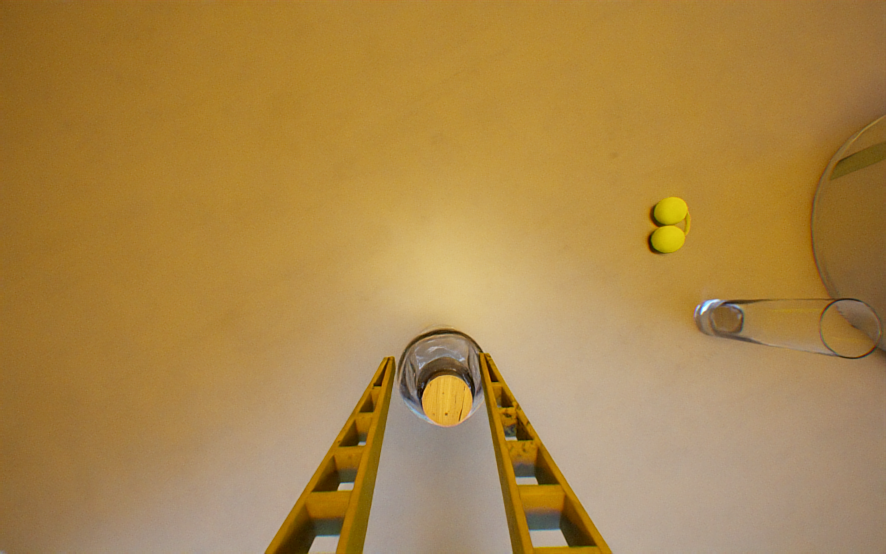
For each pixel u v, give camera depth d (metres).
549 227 0.358
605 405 0.345
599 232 0.357
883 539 0.331
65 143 0.377
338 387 0.353
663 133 0.361
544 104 0.366
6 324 0.365
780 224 0.353
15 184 0.375
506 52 0.371
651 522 0.337
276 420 0.352
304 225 0.364
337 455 0.079
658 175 0.359
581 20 0.371
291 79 0.375
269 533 0.345
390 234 0.362
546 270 0.355
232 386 0.356
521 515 0.062
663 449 0.341
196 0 0.383
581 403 0.346
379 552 0.342
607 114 0.364
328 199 0.366
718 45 0.366
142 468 0.352
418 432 0.348
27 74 0.383
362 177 0.366
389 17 0.377
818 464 0.337
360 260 0.361
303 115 0.372
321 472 0.073
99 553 0.348
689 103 0.363
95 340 0.362
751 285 0.349
